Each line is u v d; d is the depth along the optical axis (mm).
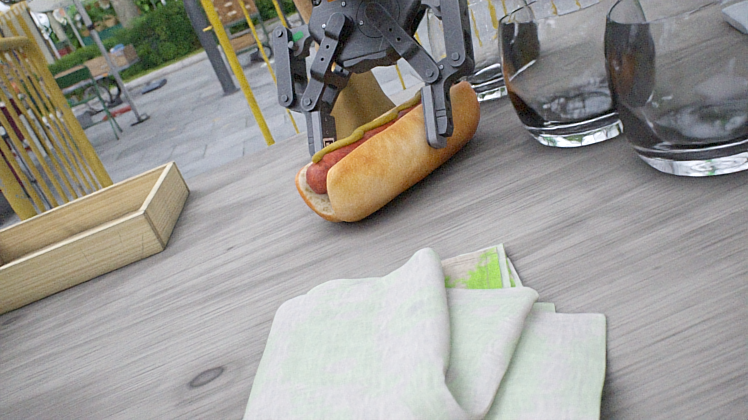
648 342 228
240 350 326
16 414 351
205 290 408
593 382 208
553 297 271
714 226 275
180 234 527
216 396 297
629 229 296
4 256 629
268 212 497
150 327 389
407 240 368
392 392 213
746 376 200
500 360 222
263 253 428
